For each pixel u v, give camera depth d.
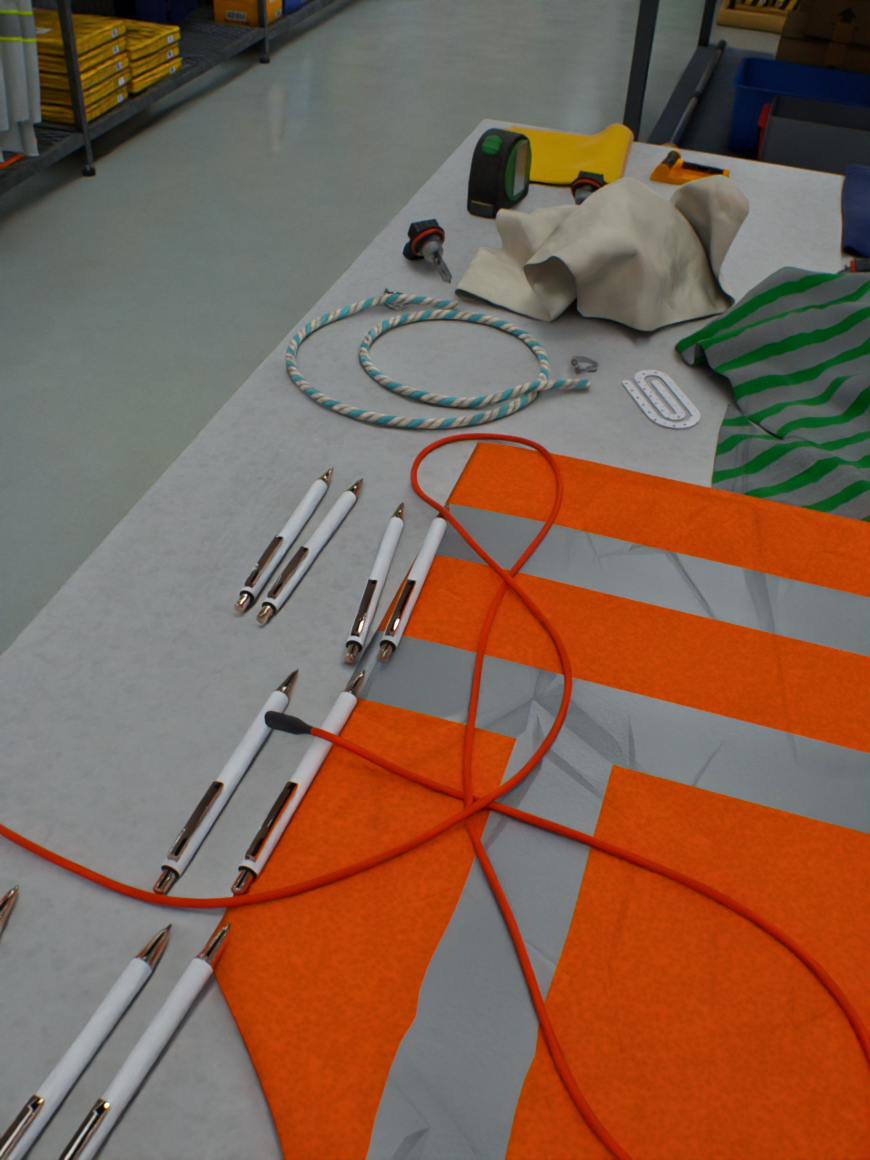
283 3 3.993
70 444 2.072
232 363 2.317
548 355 0.822
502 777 0.515
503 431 0.743
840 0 2.889
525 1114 0.398
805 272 0.844
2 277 2.574
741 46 4.332
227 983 0.431
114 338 2.377
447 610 0.601
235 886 0.459
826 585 0.628
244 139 3.309
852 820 0.504
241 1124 0.396
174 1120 0.396
